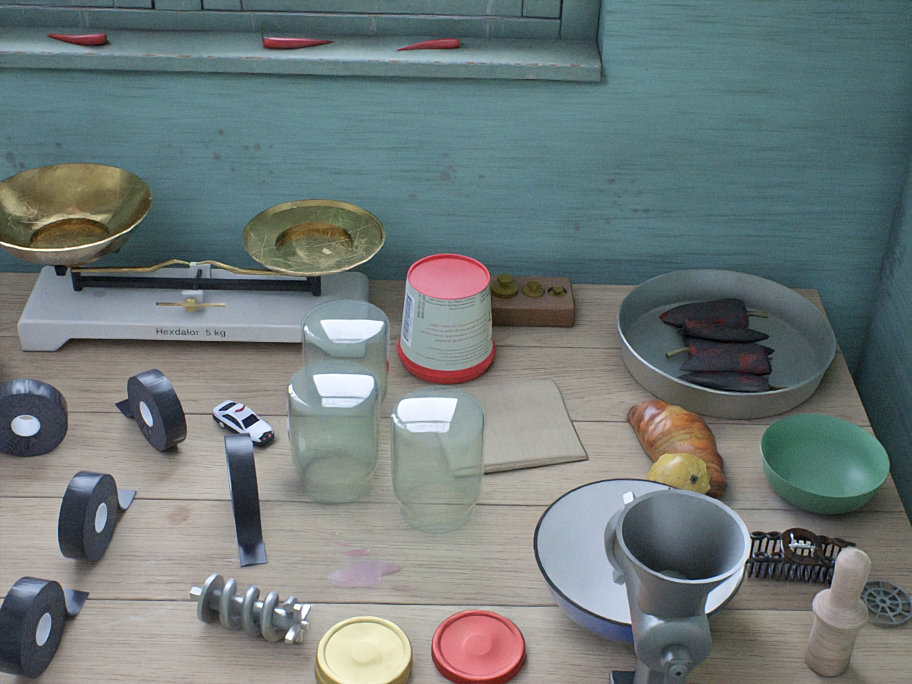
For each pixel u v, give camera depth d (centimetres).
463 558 130.9
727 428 148.2
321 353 157.3
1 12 158.5
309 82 157.5
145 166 164.0
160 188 165.8
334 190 166.1
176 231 169.5
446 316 147.8
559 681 118.9
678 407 144.1
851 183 165.9
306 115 160.0
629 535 103.7
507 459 141.9
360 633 120.1
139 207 154.7
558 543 128.3
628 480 130.4
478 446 143.5
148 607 124.6
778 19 153.2
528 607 125.9
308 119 160.3
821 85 158.1
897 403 166.7
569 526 129.5
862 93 158.7
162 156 163.2
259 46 156.5
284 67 154.8
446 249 171.3
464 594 127.0
